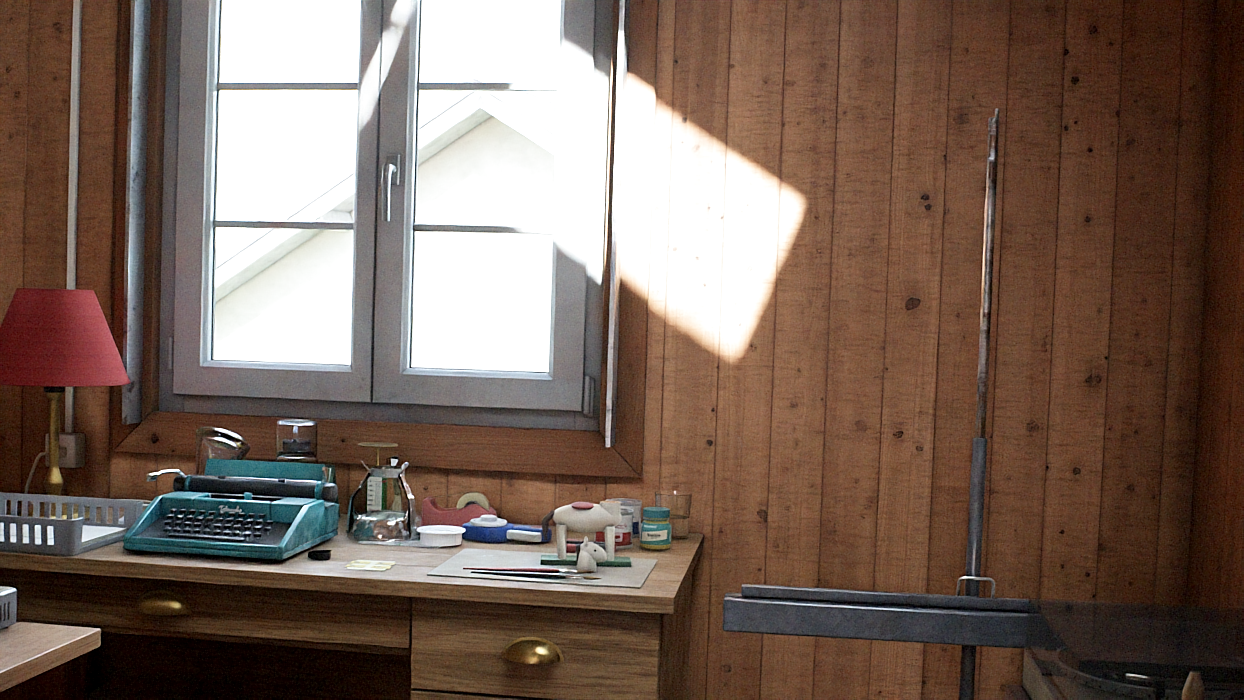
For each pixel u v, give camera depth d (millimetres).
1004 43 2656
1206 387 2581
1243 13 2420
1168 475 2652
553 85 2808
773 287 2741
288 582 2226
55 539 2291
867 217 2709
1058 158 2652
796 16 2709
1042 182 2658
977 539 2379
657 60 2752
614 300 2701
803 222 2727
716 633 2791
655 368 2783
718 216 2750
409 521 2562
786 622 2365
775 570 2768
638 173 2750
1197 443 2626
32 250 2961
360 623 2251
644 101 2741
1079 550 2682
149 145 2893
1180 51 2609
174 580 2254
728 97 2736
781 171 2728
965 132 2674
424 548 2501
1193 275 2627
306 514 2401
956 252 2688
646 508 2589
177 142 2921
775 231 2735
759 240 2741
